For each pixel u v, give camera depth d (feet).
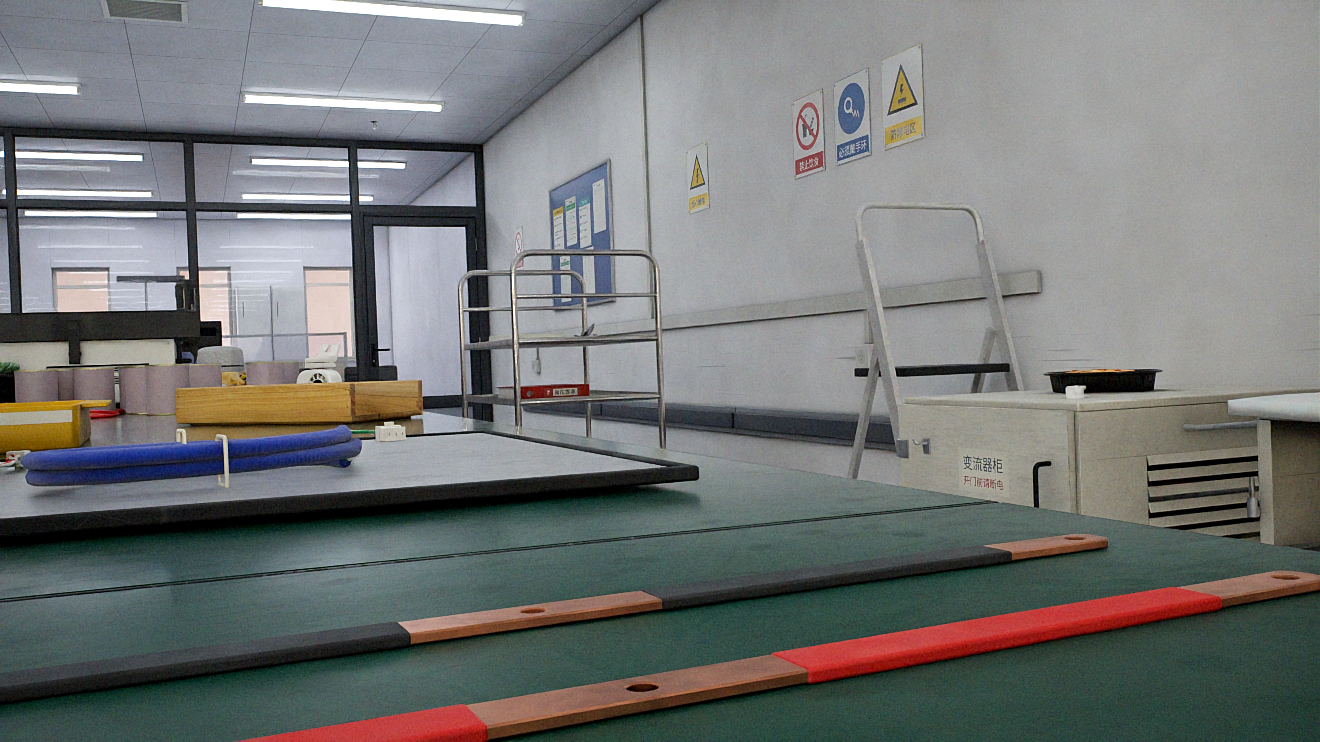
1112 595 1.019
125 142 28.734
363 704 0.771
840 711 0.719
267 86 23.644
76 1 17.898
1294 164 8.211
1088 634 0.886
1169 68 9.219
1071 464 6.900
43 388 7.208
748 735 0.680
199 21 19.137
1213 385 8.661
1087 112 10.076
